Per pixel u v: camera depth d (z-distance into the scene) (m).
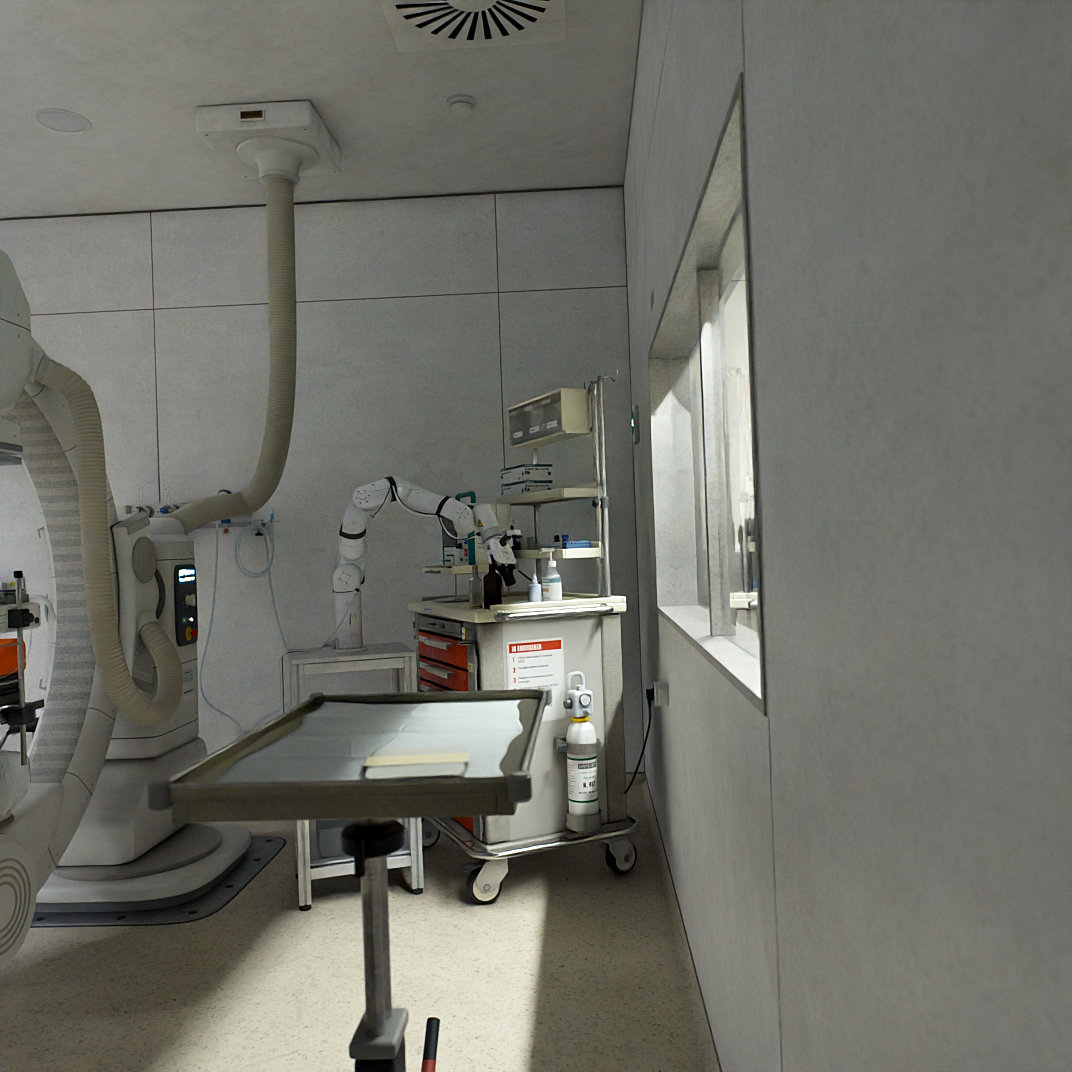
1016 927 0.555
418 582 4.611
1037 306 0.502
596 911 2.991
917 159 0.669
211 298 4.671
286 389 3.864
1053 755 0.503
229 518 4.213
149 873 3.219
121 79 3.400
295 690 3.082
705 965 2.216
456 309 4.611
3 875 2.477
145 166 4.163
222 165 4.182
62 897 3.118
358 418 4.631
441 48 3.252
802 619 1.081
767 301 1.216
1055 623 0.495
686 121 1.999
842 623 0.911
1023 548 0.528
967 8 0.577
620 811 3.276
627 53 3.344
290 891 3.264
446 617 3.315
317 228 4.647
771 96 1.147
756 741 1.415
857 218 0.816
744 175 1.329
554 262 4.589
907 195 0.692
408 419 4.619
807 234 0.994
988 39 0.550
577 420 3.375
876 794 0.821
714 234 1.972
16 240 4.722
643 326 3.544
